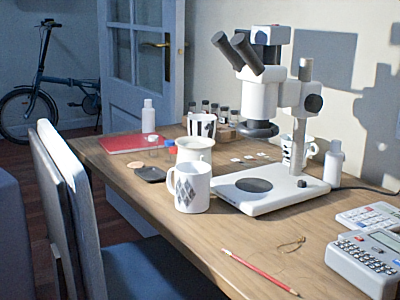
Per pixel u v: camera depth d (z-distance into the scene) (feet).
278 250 2.638
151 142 4.561
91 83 12.595
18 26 12.078
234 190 3.251
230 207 3.206
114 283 3.724
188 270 3.967
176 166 3.146
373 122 3.644
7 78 12.290
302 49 4.193
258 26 2.984
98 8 7.531
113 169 3.896
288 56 4.366
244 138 4.875
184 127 5.295
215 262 2.511
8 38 12.020
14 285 3.937
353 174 3.903
